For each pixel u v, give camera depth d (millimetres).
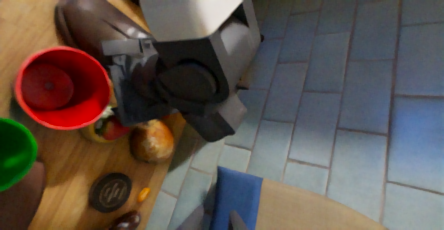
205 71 159
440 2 401
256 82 541
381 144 357
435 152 319
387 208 320
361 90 407
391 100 377
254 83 543
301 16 556
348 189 354
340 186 361
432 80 358
